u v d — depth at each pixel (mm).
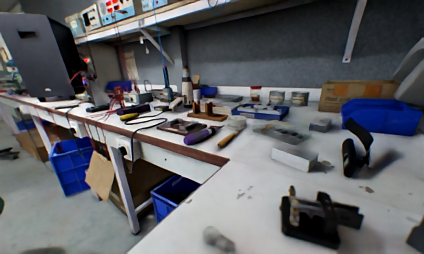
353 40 822
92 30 1586
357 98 730
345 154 392
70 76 1571
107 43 2090
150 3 1078
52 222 1322
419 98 293
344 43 914
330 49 952
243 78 1286
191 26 1365
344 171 352
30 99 1720
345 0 867
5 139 3113
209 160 486
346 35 901
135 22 1217
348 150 396
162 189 1014
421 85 280
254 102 1123
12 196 1637
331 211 223
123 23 1284
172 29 1413
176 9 994
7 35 1317
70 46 1683
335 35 923
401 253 215
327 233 221
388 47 837
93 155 1326
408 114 514
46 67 1437
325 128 571
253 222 261
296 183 342
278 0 962
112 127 774
